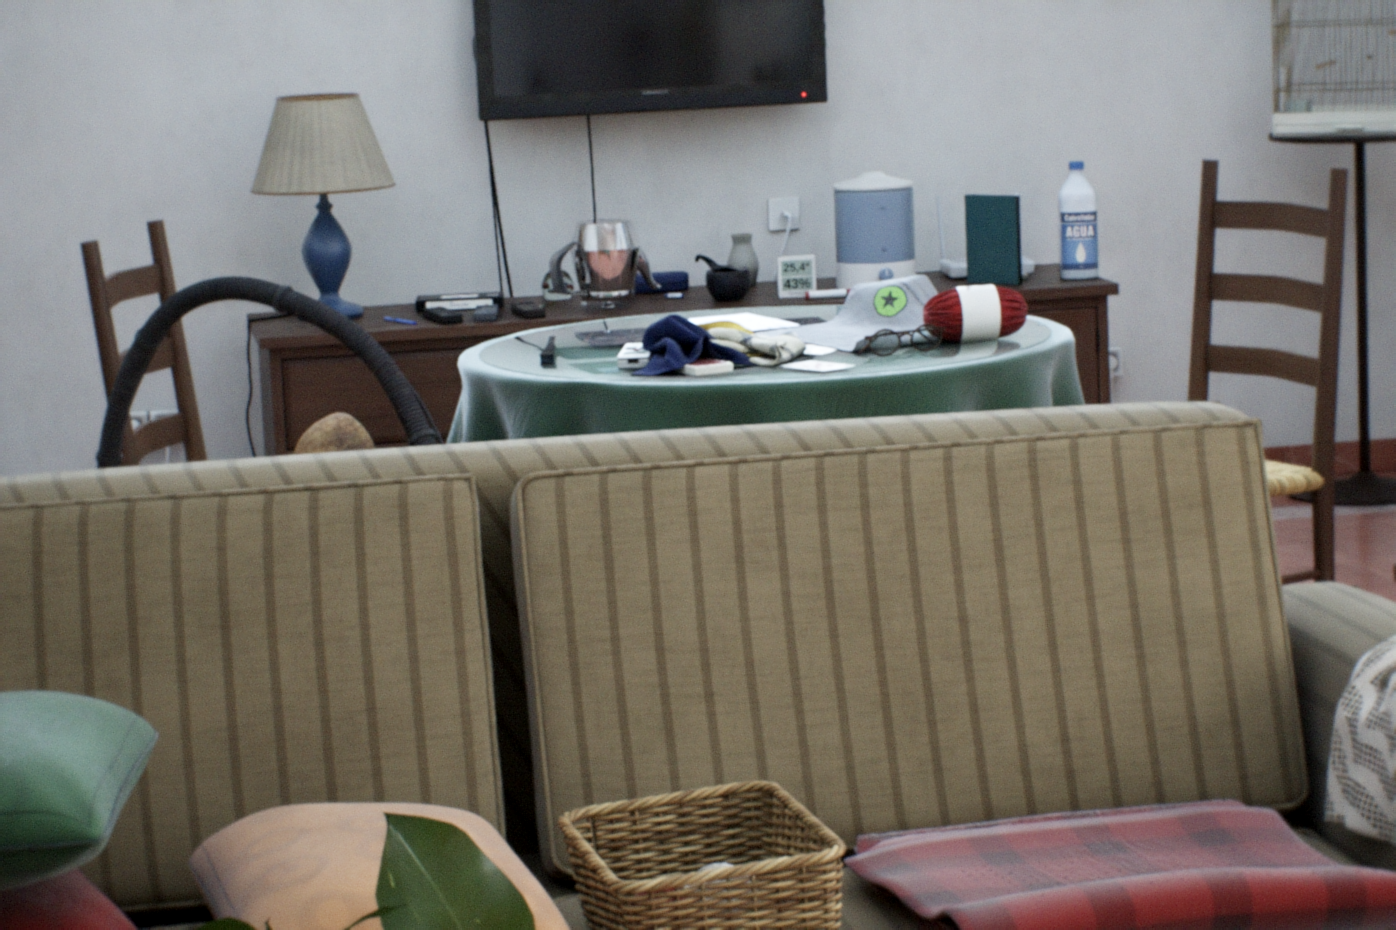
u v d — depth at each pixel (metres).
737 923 3.190
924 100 8.118
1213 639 3.729
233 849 3.308
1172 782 3.695
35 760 3.085
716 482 3.685
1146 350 8.292
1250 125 8.259
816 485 3.698
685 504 3.674
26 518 3.570
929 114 8.124
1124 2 8.166
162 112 7.828
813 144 8.088
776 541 3.677
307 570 3.598
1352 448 8.401
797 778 3.632
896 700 3.659
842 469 3.708
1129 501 3.745
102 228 7.841
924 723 3.660
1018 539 3.716
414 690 3.594
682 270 8.077
